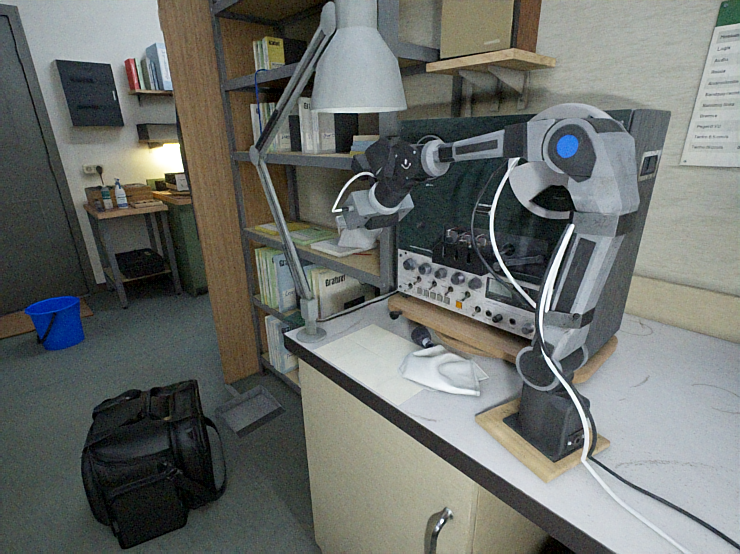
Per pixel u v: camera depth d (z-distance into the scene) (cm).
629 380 71.7
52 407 191.2
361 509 89.8
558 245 44.4
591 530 45.1
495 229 75.7
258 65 156.5
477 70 98.3
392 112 100.6
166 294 325.7
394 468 75.3
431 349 78.3
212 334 258.6
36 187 288.2
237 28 164.7
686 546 43.2
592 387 70.0
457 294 86.5
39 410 189.3
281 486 145.8
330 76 53.8
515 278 75.2
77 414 186.0
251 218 190.6
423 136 82.8
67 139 293.1
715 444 56.9
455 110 117.4
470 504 61.8
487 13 85.5
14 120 271.5
